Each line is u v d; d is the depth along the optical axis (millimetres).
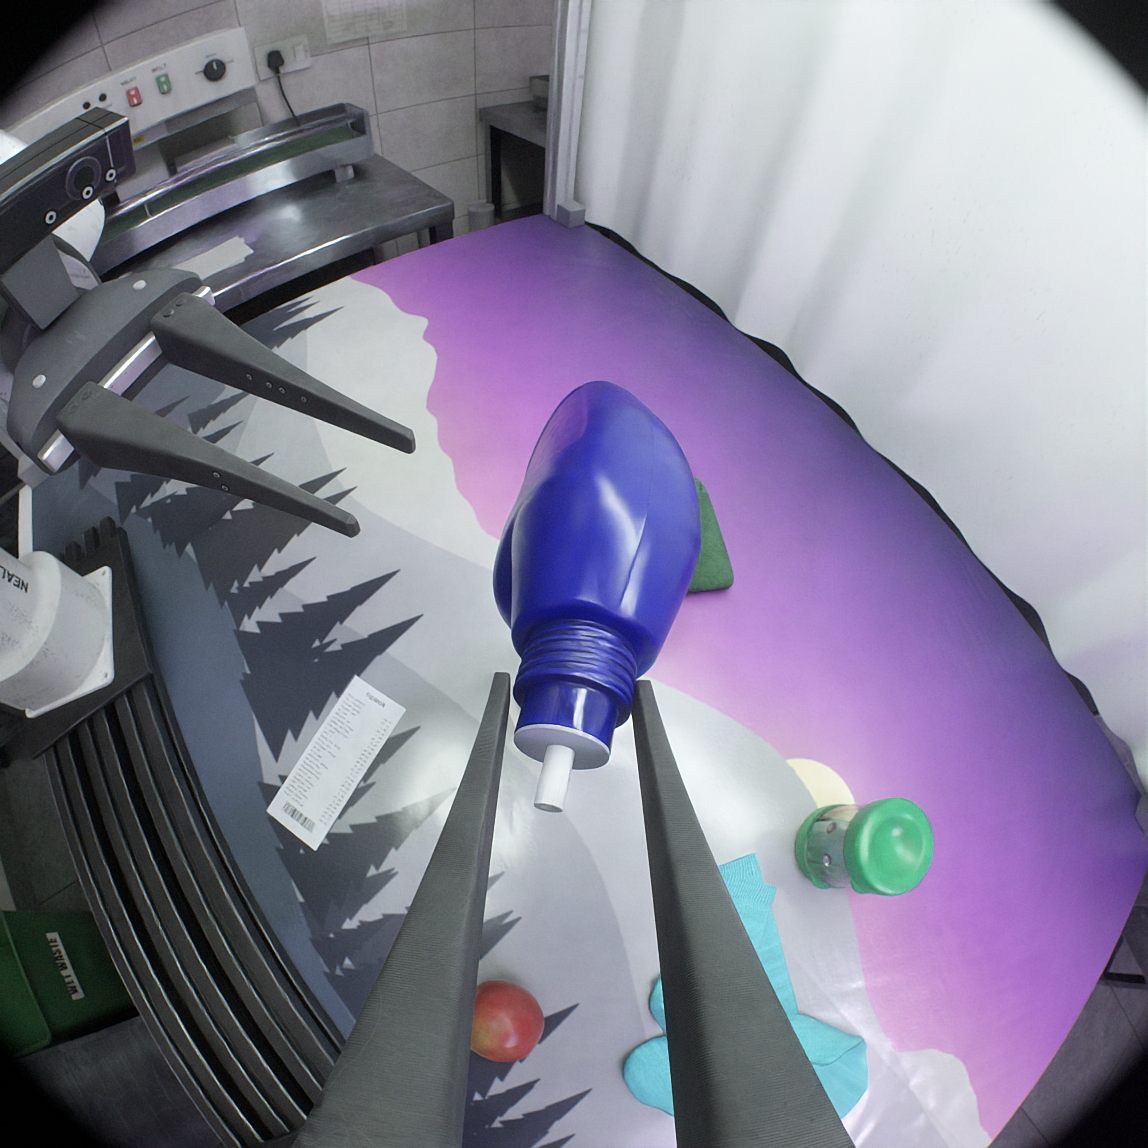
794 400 628
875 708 448
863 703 450
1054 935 335
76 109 370
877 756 427
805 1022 297
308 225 728
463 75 997
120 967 248
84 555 432
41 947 550
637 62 522
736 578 500
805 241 530
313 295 668
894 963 337
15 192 82
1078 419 361
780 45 372
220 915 293
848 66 331
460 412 569
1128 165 191
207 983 261
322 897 340
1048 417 392
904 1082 278
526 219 799
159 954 263
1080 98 186
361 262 1255
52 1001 482
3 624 257
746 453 576
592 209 783
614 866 375
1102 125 186
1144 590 358
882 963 337
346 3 669
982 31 211
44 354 128
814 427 609
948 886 368
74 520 467
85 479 495
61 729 323
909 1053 293
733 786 409
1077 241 273
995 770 422
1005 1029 292
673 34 444
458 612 462
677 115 533
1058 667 482
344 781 385
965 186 335
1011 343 388
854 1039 283
